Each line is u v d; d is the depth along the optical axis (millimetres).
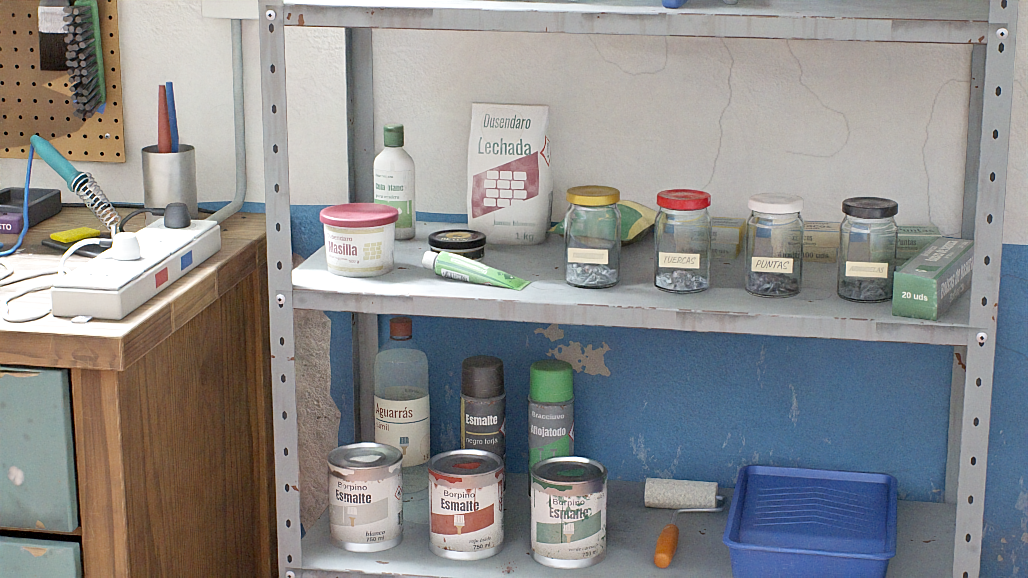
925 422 2726
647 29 2245
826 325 2296
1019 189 2613
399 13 2299
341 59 2755
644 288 2419
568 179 2735
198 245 2523
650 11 2246
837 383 2736
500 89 2720
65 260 2414
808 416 2758
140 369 2413
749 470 2709
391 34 2730
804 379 2744
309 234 2835
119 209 2856
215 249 2588
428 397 2754
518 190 2613
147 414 2444
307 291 2417
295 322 2875
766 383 2757
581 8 2274
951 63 2587
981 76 2570
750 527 2576
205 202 2852
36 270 2510
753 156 2674
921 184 2638
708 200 2375
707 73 2656
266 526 2898
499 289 2415
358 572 2507
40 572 2358
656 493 2696
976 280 2244
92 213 2830
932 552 2562
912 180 2639
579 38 2678
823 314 2304
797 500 2638
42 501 2331
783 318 2304
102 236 2655
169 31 2795
